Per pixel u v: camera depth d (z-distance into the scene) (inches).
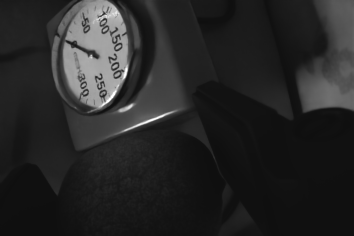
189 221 2.25
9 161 8.84
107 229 2.20
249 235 10.90
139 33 6.80
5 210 2.05
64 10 8.60
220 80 11.63
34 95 9.46
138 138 2.92
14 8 9.66
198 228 2.28
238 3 12.60
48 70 9.74
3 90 9.14
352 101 9.83
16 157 8.94
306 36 11.80
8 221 2.02
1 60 9.26
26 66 9.52
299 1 11.73
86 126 8.45
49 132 9.43
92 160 2.77
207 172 2.76
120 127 7.73
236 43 12.16
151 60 7.01
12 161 8.88
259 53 12.43
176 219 2.21
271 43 12.74
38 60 9.68
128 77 6.74
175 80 6.72
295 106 13.40
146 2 6.93
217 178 2.95
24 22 9.71
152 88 7.07
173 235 2.19
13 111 9.15
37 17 9.89
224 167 2.95
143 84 7.20
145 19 6.99
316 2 10.71
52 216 2.81
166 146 2.73
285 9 12.82
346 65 9.85
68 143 9.56
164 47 6.79
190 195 2.34
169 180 2.37
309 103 12.36
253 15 12.73
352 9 8.95
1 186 2.41
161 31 6.80
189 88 6.71
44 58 9.76
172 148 2.72
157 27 6.83
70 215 2.41
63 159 9.42
